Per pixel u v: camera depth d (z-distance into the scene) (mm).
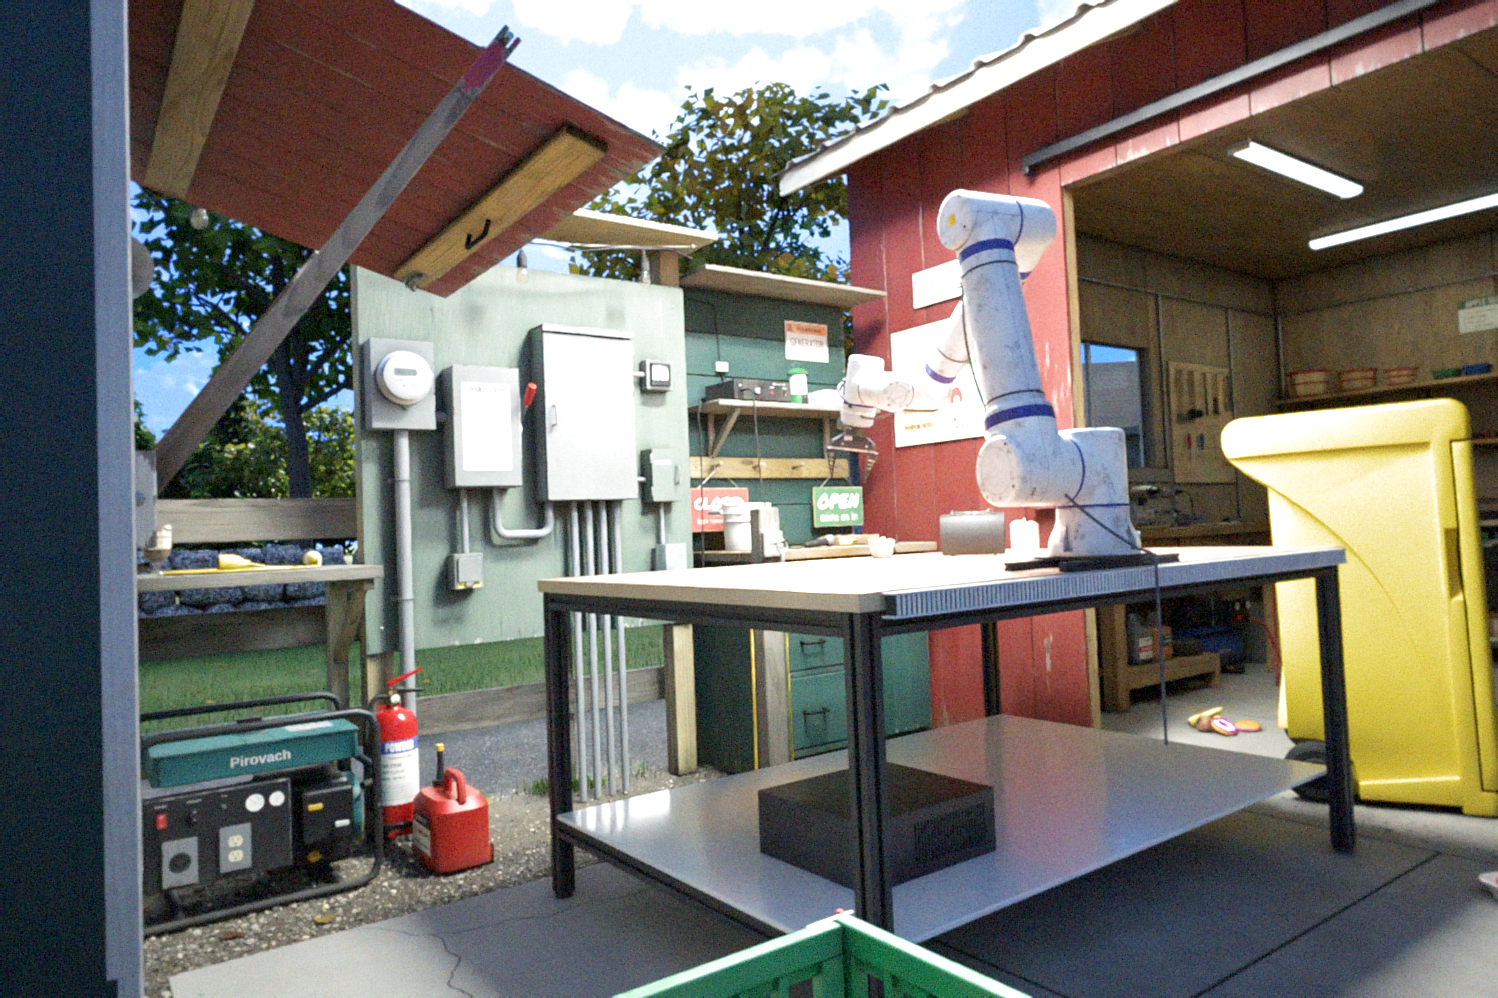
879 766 1648
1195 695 5139
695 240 3872
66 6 628
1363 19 2875
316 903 2659
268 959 2298
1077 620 3775
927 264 4401
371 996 2088
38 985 593
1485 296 6135
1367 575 3143
